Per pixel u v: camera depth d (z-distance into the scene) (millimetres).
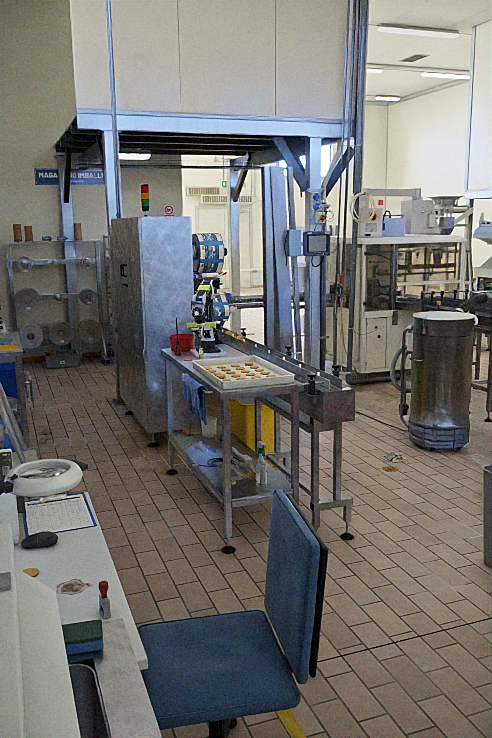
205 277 5417
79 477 1624
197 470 4133
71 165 8653
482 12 10949
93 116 6164
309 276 7235
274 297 7240
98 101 6154
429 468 4899
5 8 8069
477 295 5610
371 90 17343
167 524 4048
